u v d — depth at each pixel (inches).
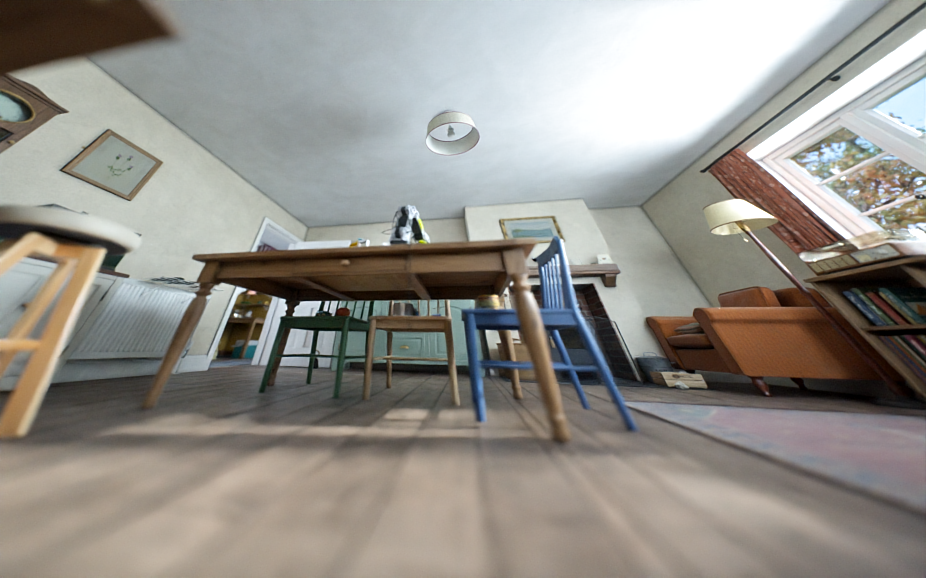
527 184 126.30
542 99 83.38
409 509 16.17
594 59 71.65
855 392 70.63
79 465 20.94
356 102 85.79
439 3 60.71
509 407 45.37
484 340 116.99
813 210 79.15
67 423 31.39
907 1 56.49
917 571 12.29
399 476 20.28
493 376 99.34
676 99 82.43
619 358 98.19
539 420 37.35
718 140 97.88
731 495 18.57
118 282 63.53
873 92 67.16
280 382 69.56
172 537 13.41
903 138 64.02
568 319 42.15
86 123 72.36
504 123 92.53
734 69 73.40
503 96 82.67
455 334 105.11
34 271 51.11
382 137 99.88
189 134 100.45
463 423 35.05
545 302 56.80
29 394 27.99
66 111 63.59
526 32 65.89
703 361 76.95
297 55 72.25
